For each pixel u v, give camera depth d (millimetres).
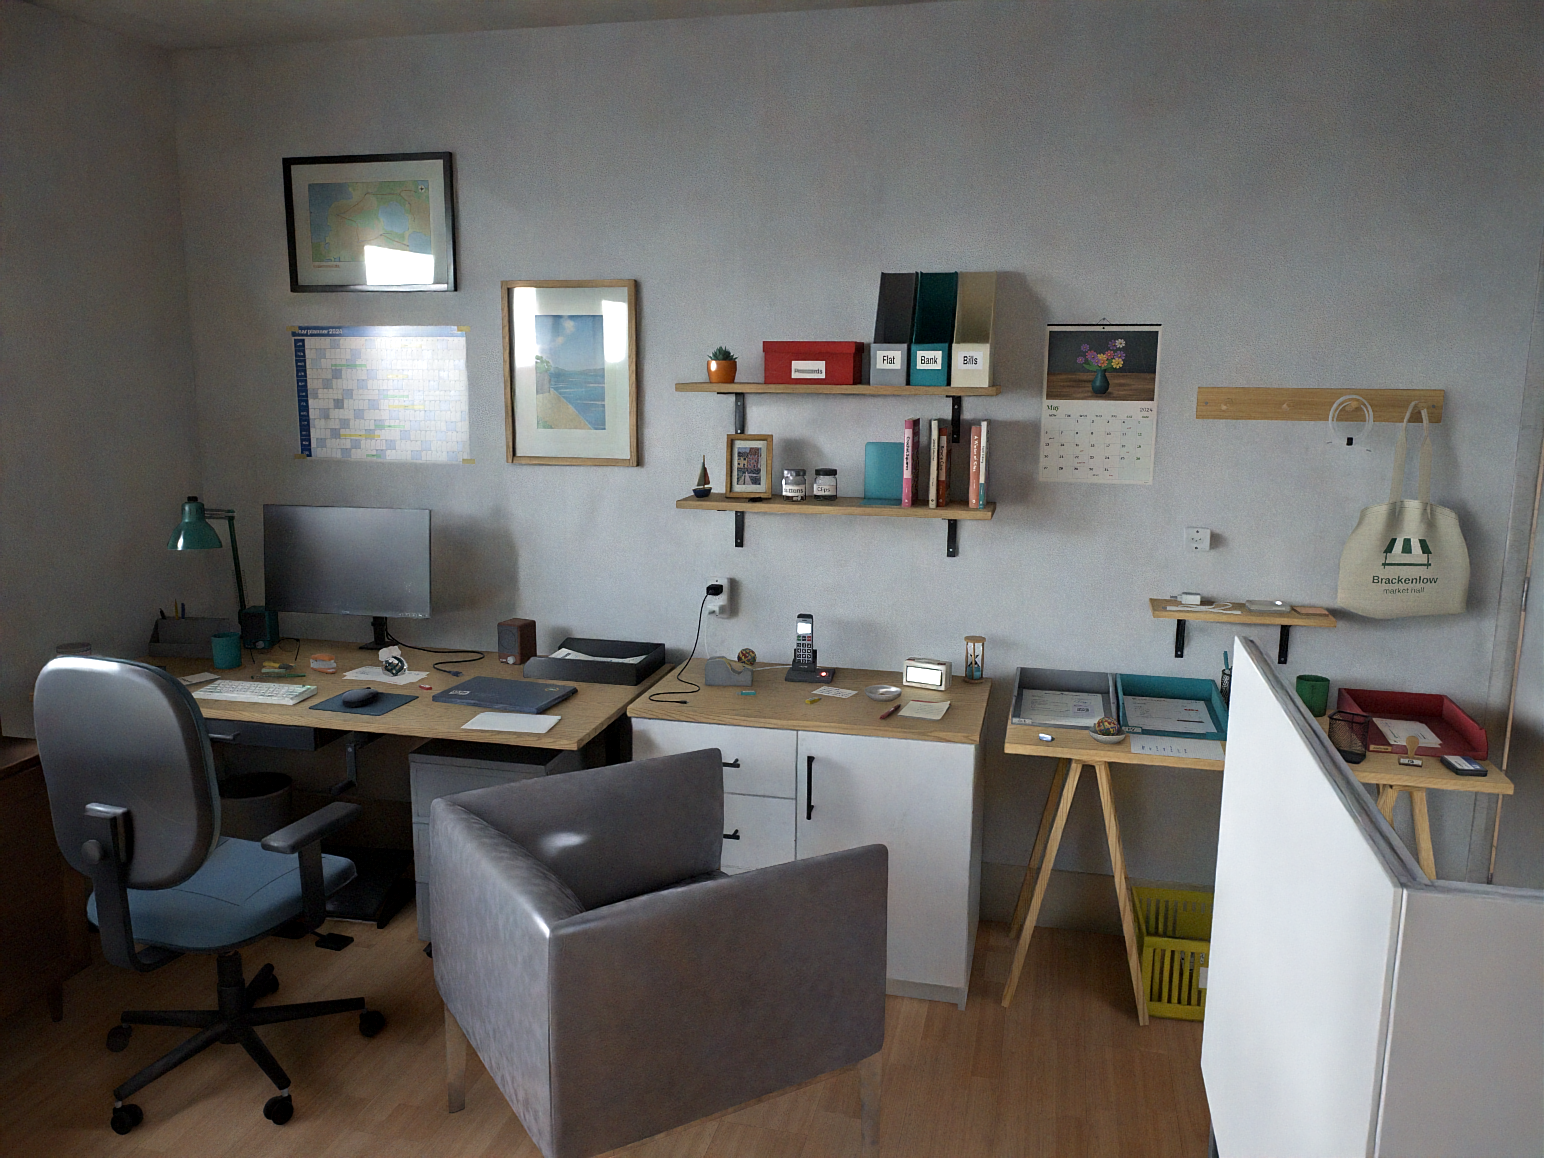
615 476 3610
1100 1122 2619
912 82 3210
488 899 2176
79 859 2497
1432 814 3218
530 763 3100
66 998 3096
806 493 3478
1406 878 787
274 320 3794
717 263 3423
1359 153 2986
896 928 3048
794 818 3062
